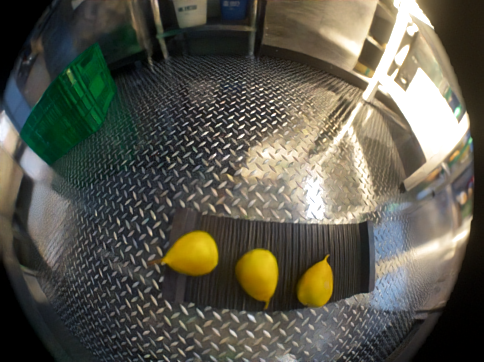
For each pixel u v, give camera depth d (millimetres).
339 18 337
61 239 241
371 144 431
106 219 294
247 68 600
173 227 254
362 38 361
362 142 430
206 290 228
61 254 219
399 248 247
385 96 616
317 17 384
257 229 279
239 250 261
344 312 204
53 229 246
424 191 336
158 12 428
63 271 196
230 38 854
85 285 204
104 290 214
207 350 185
